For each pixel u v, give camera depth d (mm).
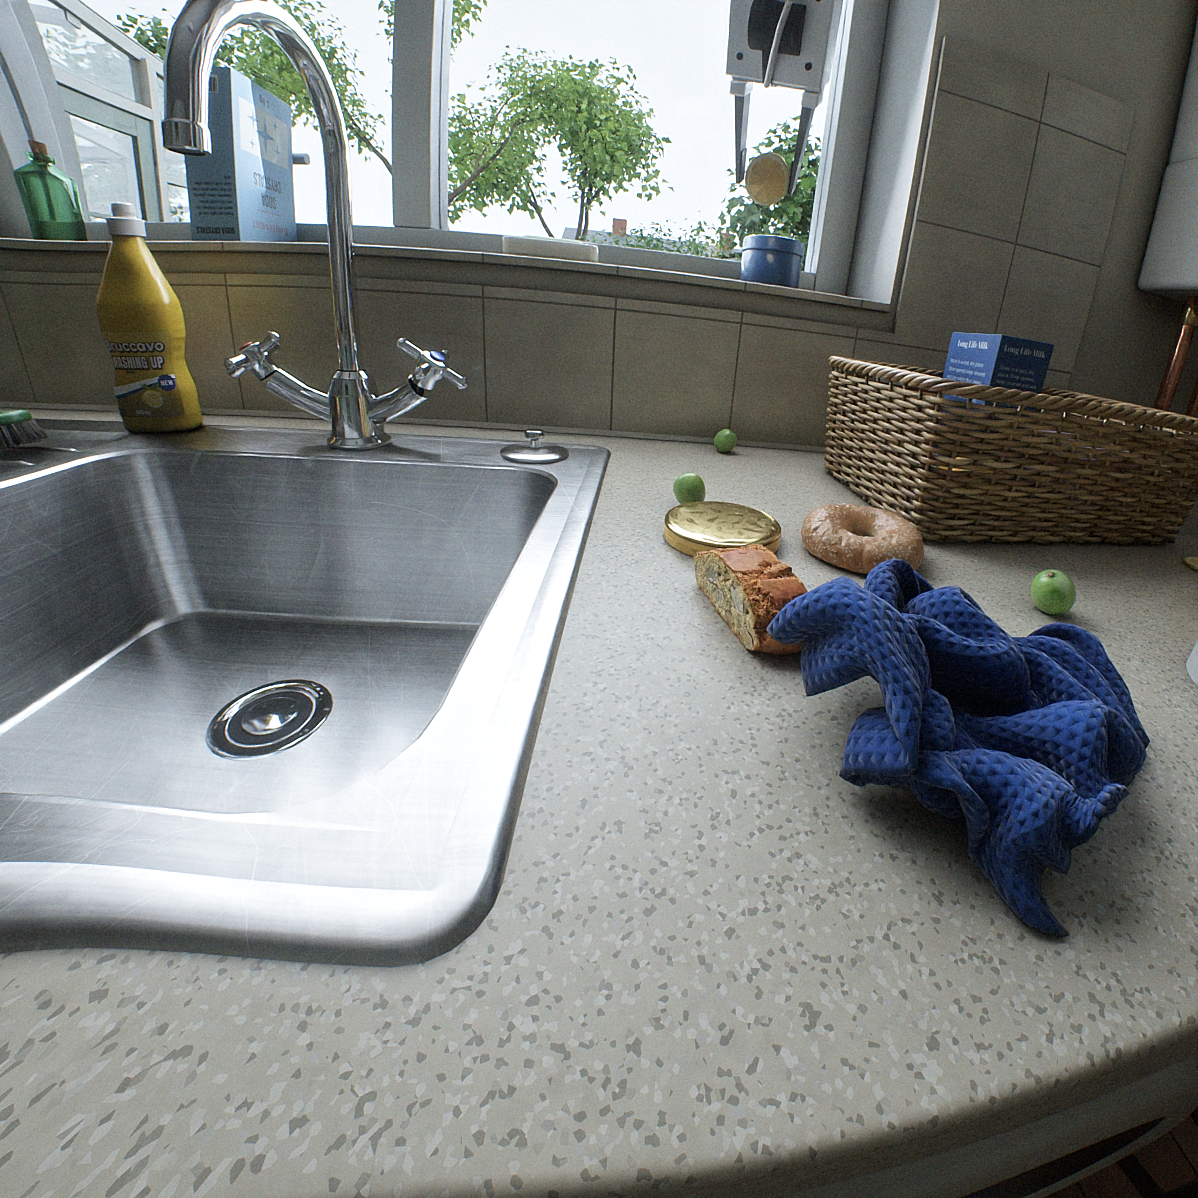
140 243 379
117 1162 62
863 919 123
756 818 150
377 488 437
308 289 502
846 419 499
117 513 374
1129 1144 340
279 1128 68
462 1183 66
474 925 109
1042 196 585
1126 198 608
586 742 171
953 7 496
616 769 161
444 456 457
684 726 184
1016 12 505
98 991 78
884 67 634
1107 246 630
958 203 575
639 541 335
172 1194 60
